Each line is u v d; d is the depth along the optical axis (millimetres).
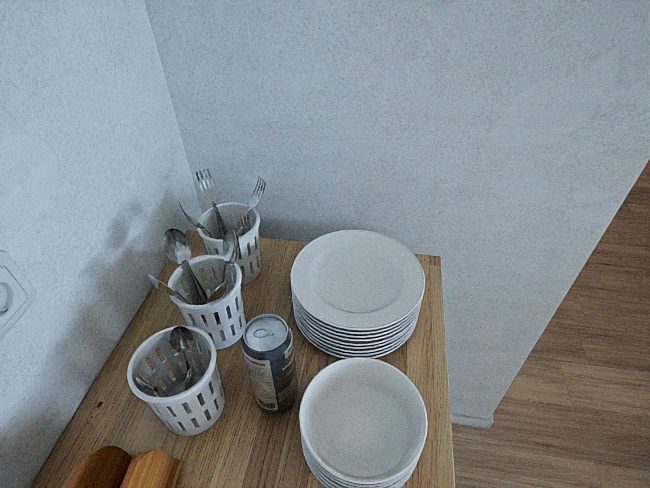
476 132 739
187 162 881
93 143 591
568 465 1386
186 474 546
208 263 678
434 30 638
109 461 500
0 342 474
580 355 1691
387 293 661
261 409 610
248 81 740
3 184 457
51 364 555
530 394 1569
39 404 541
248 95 758
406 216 893
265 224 974
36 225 507
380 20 640
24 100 472
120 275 687
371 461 494
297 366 662
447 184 822
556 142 729
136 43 665
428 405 614
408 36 649
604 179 763
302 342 694
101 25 582
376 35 655
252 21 669
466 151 767
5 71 445
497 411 1521
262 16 662
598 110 681
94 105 585
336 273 693
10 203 468
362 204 889
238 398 623
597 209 809
